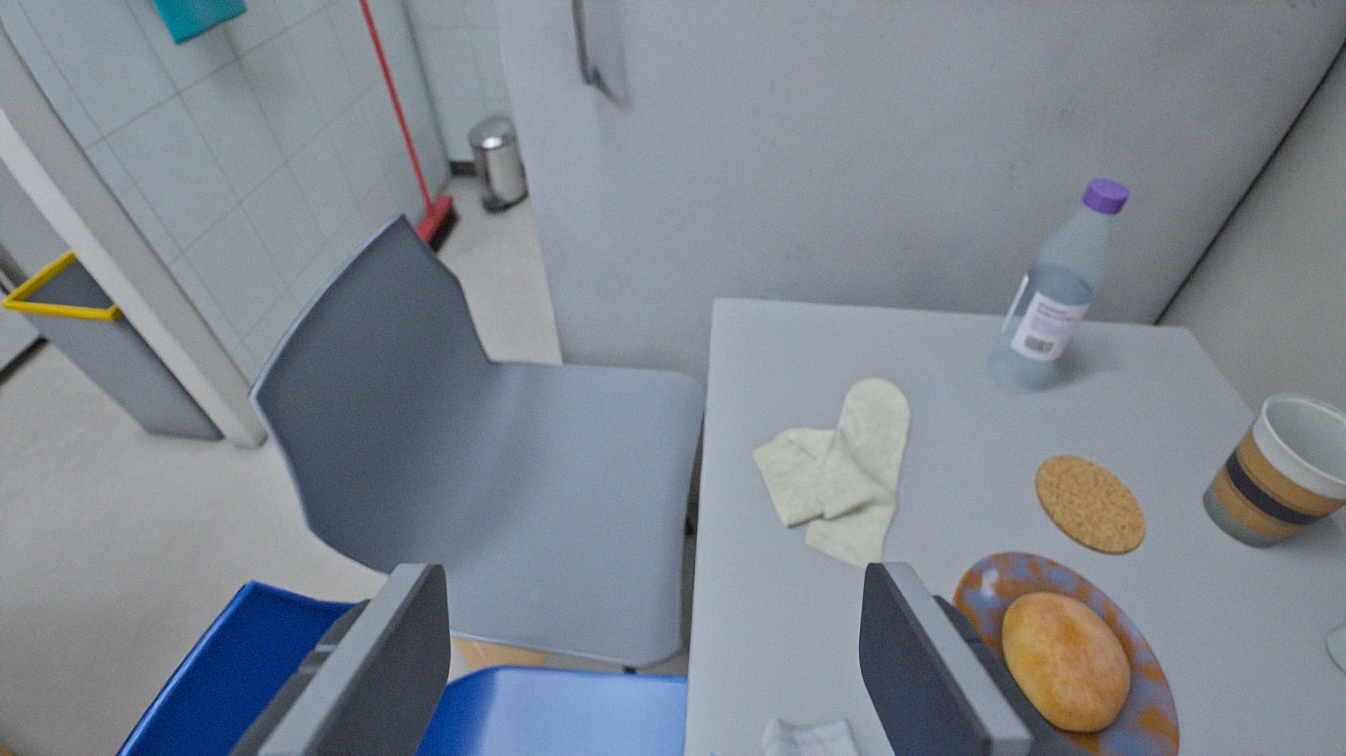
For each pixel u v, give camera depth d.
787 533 0.538
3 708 1.097
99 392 1.668
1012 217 0.833
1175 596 0.495
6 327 1.682
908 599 0.089
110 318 1.223
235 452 1.518
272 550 1.328
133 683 1.138
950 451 0.600
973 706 0.069
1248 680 0.450
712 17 0.703
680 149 0.818
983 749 0.065
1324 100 0.684
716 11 0.698
